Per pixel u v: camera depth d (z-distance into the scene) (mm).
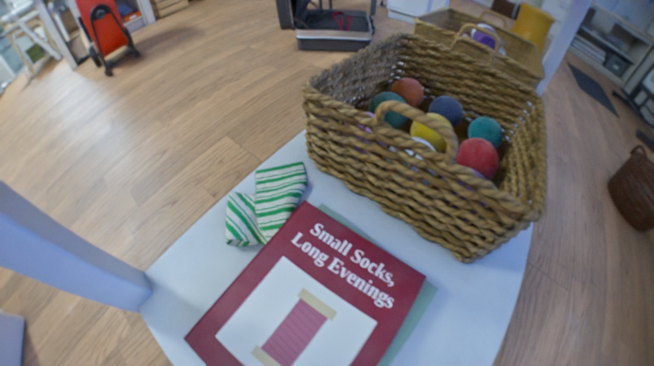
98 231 503
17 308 305
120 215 540
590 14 1606
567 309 374
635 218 456
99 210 545
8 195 90
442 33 435
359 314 233
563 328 348
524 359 329
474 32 487
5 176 630
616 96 1268
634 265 394
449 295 274
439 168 226
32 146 769
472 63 389
